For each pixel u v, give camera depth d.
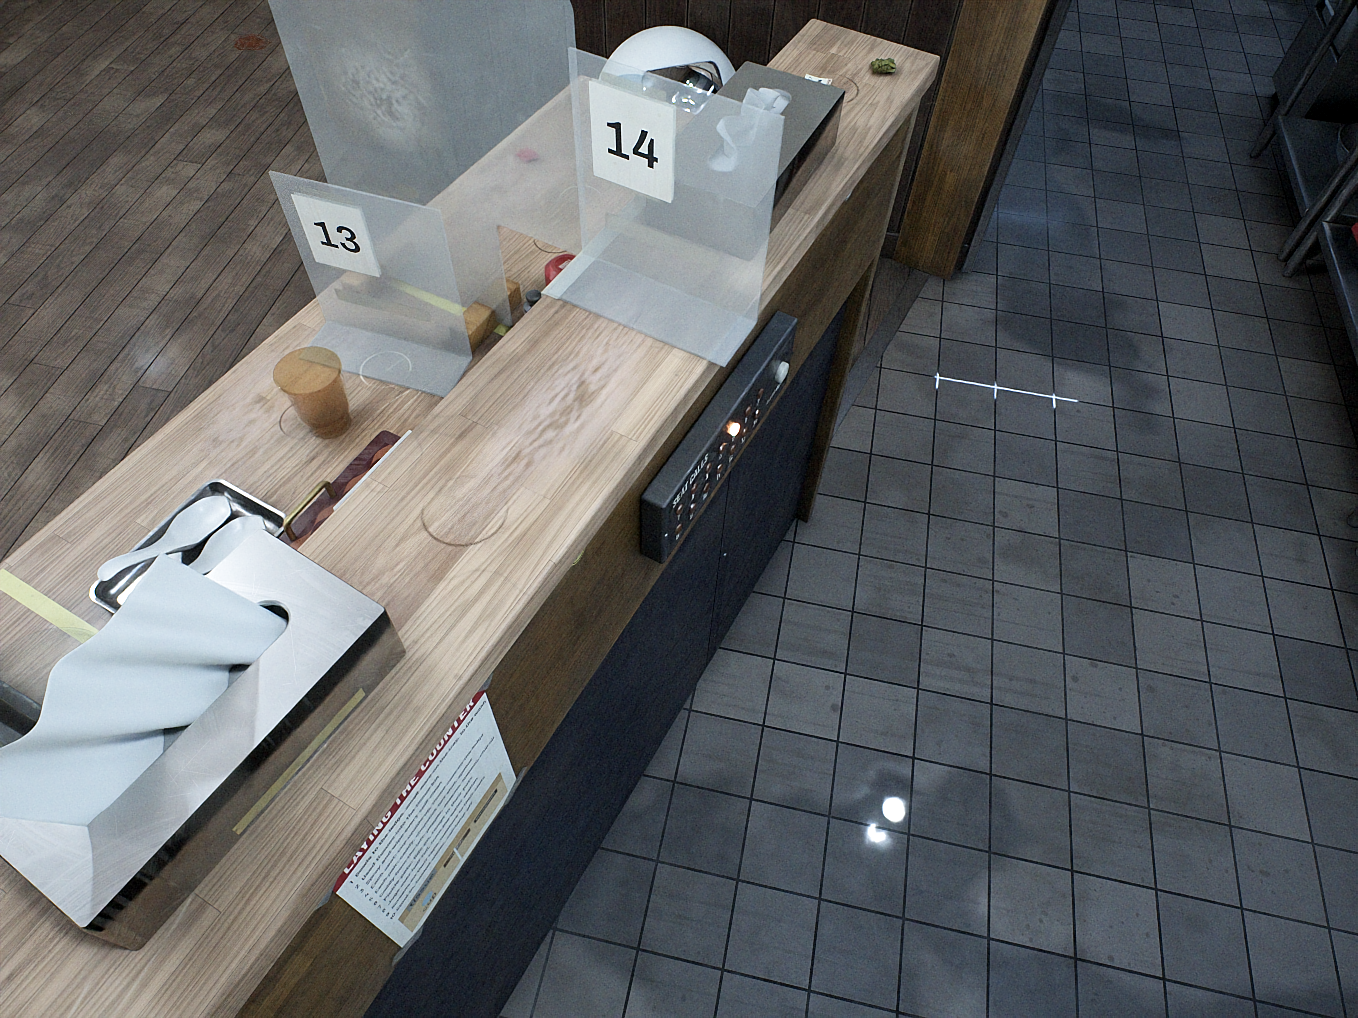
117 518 0.999
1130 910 1.637
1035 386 2.380
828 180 1.057
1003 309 2.549
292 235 2.658
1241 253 2.717
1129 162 2.972
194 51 3.223
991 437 2.275
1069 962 1.585
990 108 2.202
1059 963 1.583
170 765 0.573
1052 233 2.749
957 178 2.375
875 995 1.547
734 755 1.785
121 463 1.043
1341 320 2.557
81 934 0.578
